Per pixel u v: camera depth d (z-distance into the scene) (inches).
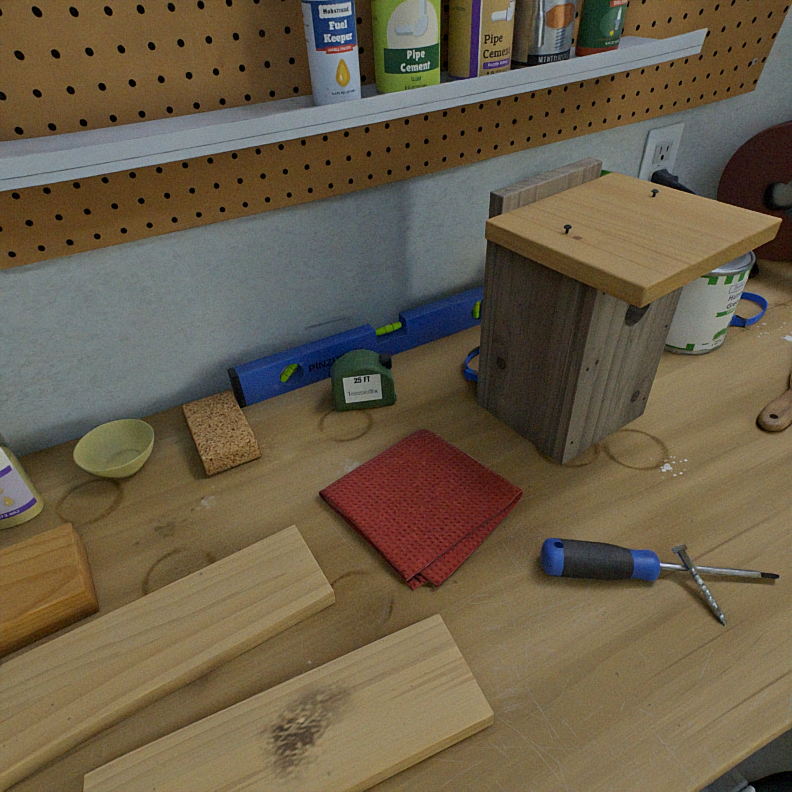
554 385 24.02
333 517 24.21
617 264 18.85
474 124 28.55
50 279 24.54
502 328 25.21
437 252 32.84
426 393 30.16
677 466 25.50
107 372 27.90
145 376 28.90
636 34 30.01
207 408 28.22
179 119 22.22
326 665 18.77
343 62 21.37
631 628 20.03
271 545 22.40
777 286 36.36
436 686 18.11
